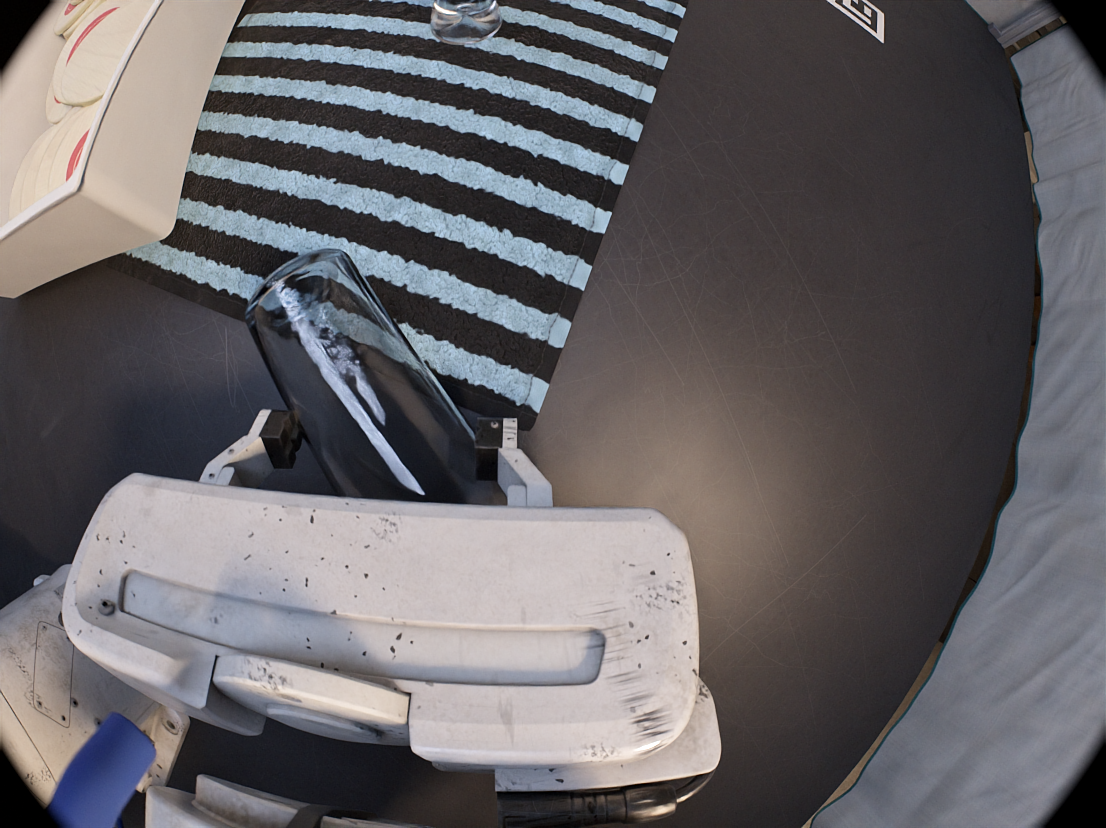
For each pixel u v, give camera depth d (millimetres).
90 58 123
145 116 140
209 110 203
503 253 226
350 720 90
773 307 245
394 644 104
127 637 76
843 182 248
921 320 257
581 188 228
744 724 253
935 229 258
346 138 215
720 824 258
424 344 224
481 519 131
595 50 226
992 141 270
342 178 216
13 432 192
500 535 128
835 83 247
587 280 234
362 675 94
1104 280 185
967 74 268
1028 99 265
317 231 216
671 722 92
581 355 235
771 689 254
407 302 222
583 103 227
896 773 233
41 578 190
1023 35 226
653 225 237
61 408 201
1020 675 176
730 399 243
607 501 239
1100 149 158
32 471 197
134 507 113
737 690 251
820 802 269
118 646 72
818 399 249
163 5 107
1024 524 240
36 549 197
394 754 232
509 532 129
